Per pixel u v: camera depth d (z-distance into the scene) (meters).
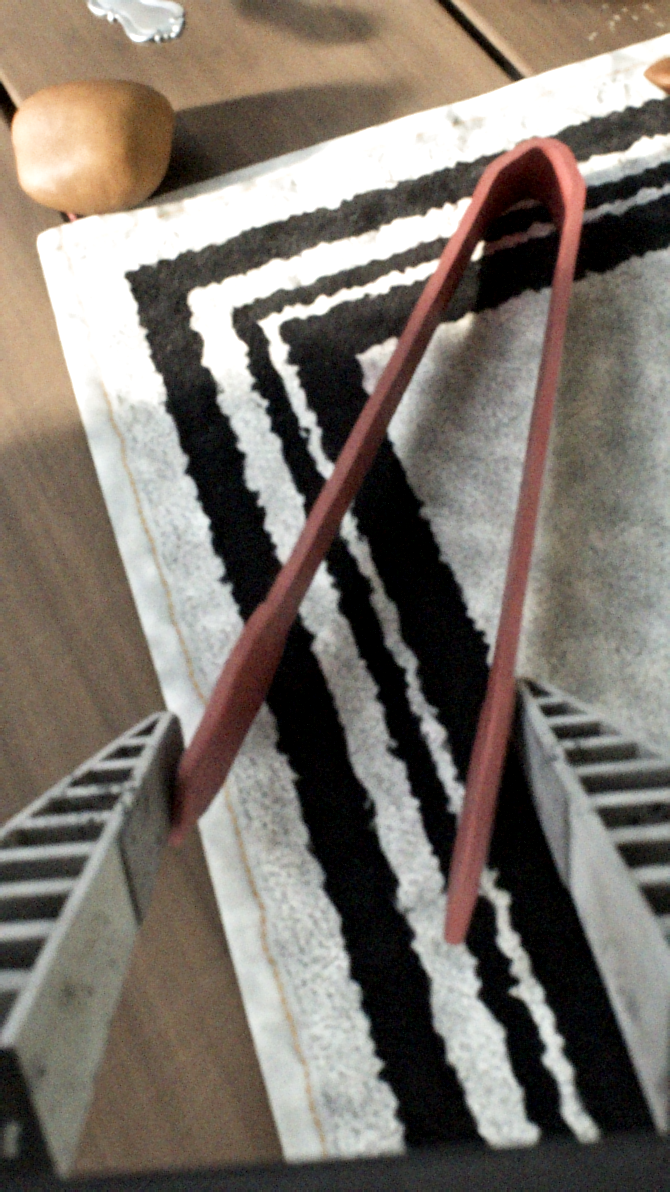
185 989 0.177
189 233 0.243
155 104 0.236
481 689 0.191
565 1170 0.067
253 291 0.236
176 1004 0.176
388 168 0.247
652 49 0.257
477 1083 0.164
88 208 0.243
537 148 0.223
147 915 0.182
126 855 0.134
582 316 0.225
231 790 0.187
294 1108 0.164
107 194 0.238
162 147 0.236
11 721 0.200
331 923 0.176
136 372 0.228
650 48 0.257
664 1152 0.068
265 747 0.189
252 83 0.270
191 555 0.208
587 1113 0.161
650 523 0.203
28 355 0.237
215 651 0.198
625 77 0.254
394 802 0.184
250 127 0.263
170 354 0.230
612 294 0.227
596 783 0.135
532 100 0.253
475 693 0.191
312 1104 0.164
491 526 0.205
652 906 0.108
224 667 0.161
